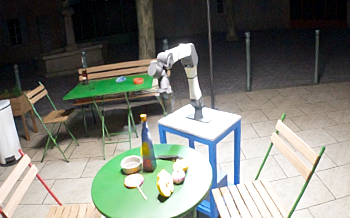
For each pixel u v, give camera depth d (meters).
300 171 1.120
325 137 2.789
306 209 1.831
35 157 3.007
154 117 3.887
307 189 2.041
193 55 1.519
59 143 3.337
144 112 4.123
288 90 4.449
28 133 3.464
